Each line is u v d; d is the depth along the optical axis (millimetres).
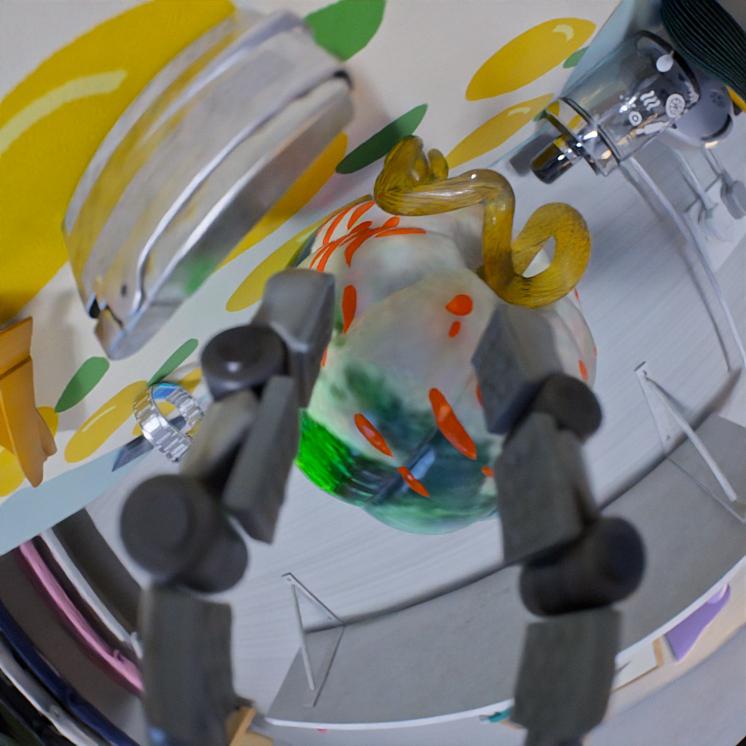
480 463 99
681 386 278
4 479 96
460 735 467
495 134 178
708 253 235
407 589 394
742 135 170
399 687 255
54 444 113
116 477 318
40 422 91
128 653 428
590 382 125
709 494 193
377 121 105
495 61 96
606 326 294
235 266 141
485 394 64
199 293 138
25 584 437
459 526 122
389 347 97
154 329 52
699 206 227
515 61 100
